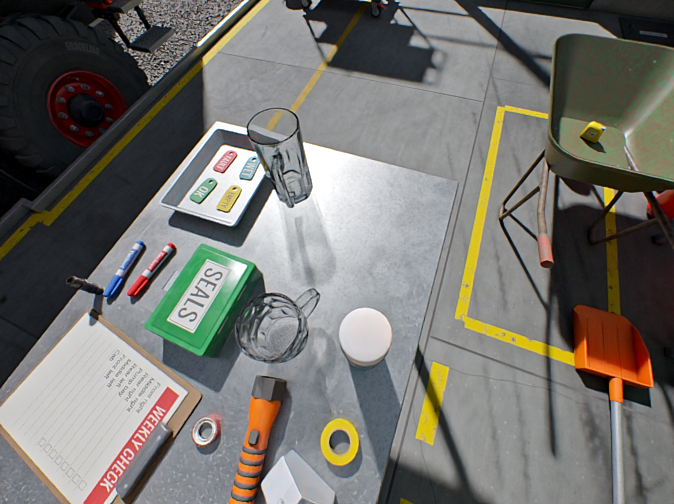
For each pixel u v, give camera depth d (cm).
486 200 157.0
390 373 47.8
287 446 43.8
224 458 43.4
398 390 46.6
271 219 63.5
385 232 60.5
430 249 58.1
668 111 118.5
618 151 126.5
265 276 57.2
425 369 119.4
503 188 160.3
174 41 349.0
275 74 222.2
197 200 66.1
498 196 157.9
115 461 43.4
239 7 265.8
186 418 45.9
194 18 371.9
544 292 131.7
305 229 61.9
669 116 117.1
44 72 171.1
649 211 144.8
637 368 113.8
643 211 148.7
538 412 110.0
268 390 43.3
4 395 49.2
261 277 56.9
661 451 101.9
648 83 126.6
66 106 194.8
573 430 106.6
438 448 106.5
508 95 196.7
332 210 63.8
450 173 167.2
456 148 176.1
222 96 212.9
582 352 114.3
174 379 48.7
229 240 61.6
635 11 235.0
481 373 117.6
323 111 198.7
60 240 159.9
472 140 178.6
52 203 173.2
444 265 140.6
